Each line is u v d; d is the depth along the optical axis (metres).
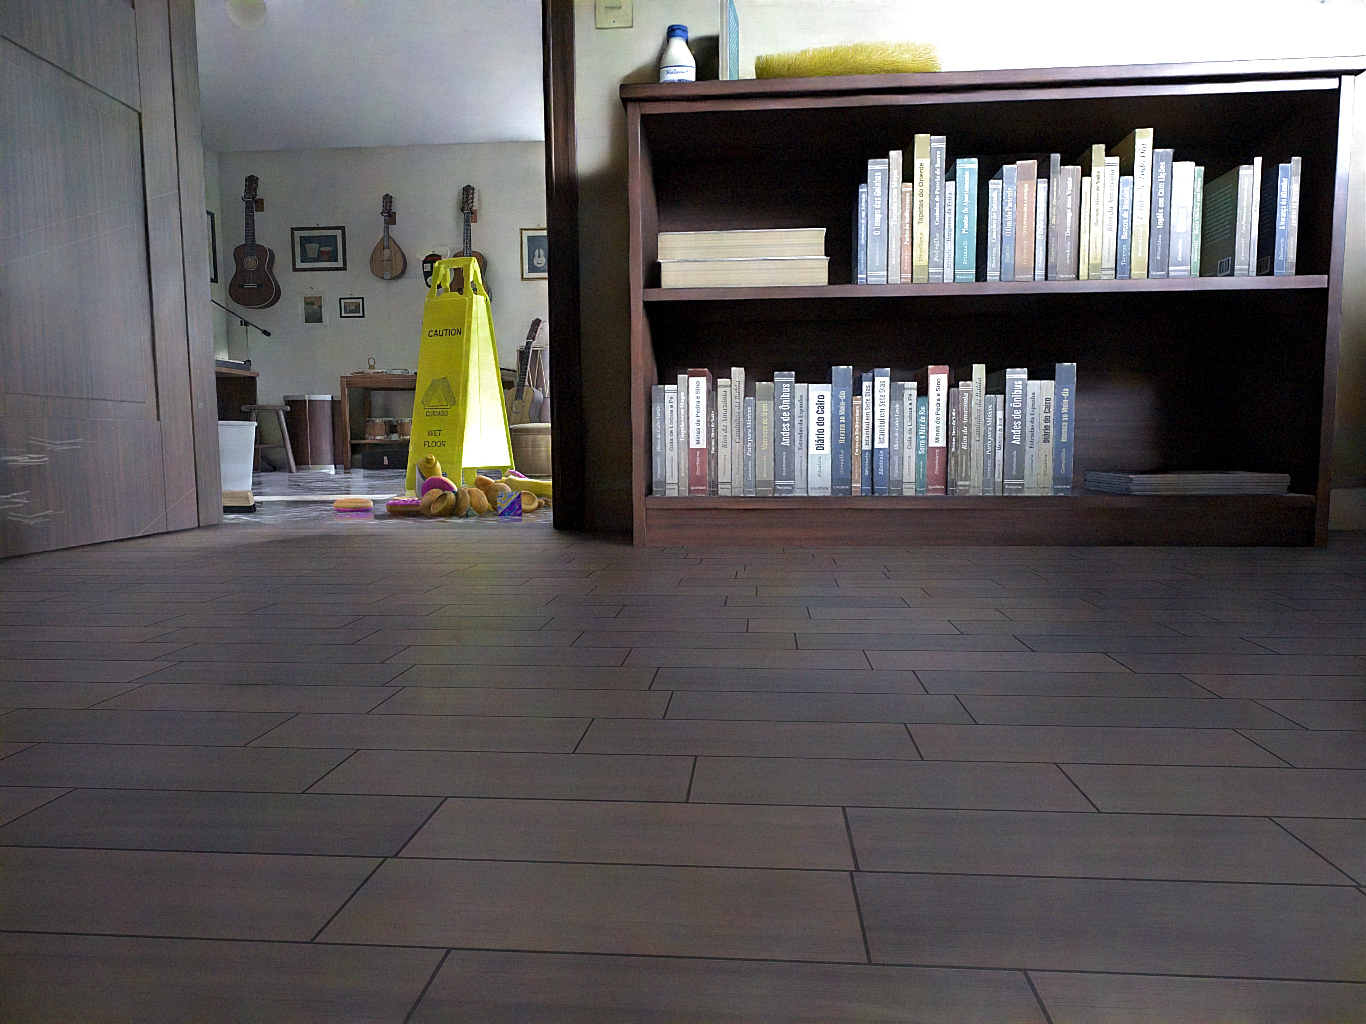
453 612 0.997
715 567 1.340
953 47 1.793
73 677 0.729
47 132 1.554
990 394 1.677
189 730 0.591
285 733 0.583
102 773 0.514
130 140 1.777
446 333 3.652
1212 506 1.536
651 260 1.709
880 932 0.342
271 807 0.464
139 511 1.791
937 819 0.444
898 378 1.837
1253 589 1.111
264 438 7.214
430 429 3.635
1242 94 1.480
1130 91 1.484
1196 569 1.284
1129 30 1.765
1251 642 0.823
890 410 1.591
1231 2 1.746
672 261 1.579
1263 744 0.549
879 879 0.383
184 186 1.995
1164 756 0.529
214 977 0.316
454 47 5.207
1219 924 0.346
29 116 1.514
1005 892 0.372
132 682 0.712
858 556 1.455
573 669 0.743
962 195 1.550
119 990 0.309
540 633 0.884
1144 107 1.534
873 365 1.839
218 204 7.043
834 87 1.503
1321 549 1.503
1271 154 1.652
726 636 0.864
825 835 0.427
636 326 1.579
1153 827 0.433
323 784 0.495
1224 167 1.752
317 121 6.383
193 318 2.027
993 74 1.481
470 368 3.646
